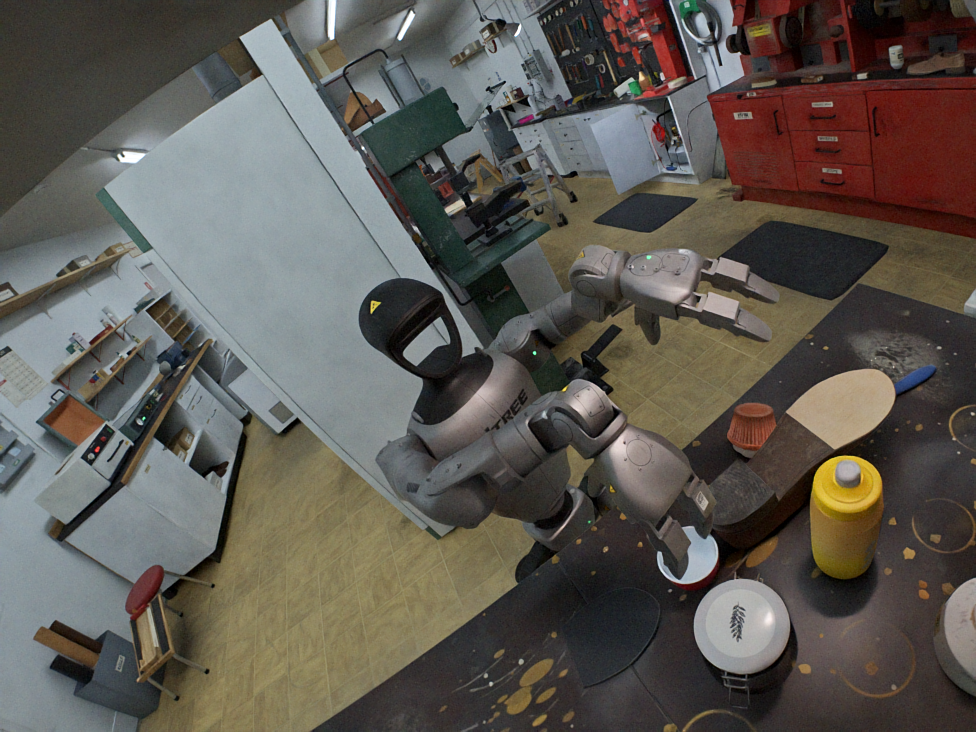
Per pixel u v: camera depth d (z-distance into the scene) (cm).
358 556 211.4
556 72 506.6
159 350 411.2
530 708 49.2
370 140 144.4
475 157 250.8
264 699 163.1
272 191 118.5
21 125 10.3
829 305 202.1
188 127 100.9
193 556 247.9
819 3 214.7
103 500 207.9
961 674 30.8
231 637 201.0
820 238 243.4
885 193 212.3
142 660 171.8
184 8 11.7
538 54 502.4
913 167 189.4
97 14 8.7
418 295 55.5
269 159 114.8
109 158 286.6
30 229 275.8
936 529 43.9
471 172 777.7
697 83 335.0
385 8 399.8
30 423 224.0
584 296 54.3
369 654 164.0
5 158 11.0
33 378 244.1
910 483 49.3
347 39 432.8
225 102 103.2
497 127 692.0
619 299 51.4
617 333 235.2
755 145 269.6
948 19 165.3
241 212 116.3
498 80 640.8
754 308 225.0
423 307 55.5
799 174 255.1
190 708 172.1
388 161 150.0
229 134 107.0
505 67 596.4
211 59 168.1
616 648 50.7
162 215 105.5
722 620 39.2
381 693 57.9
